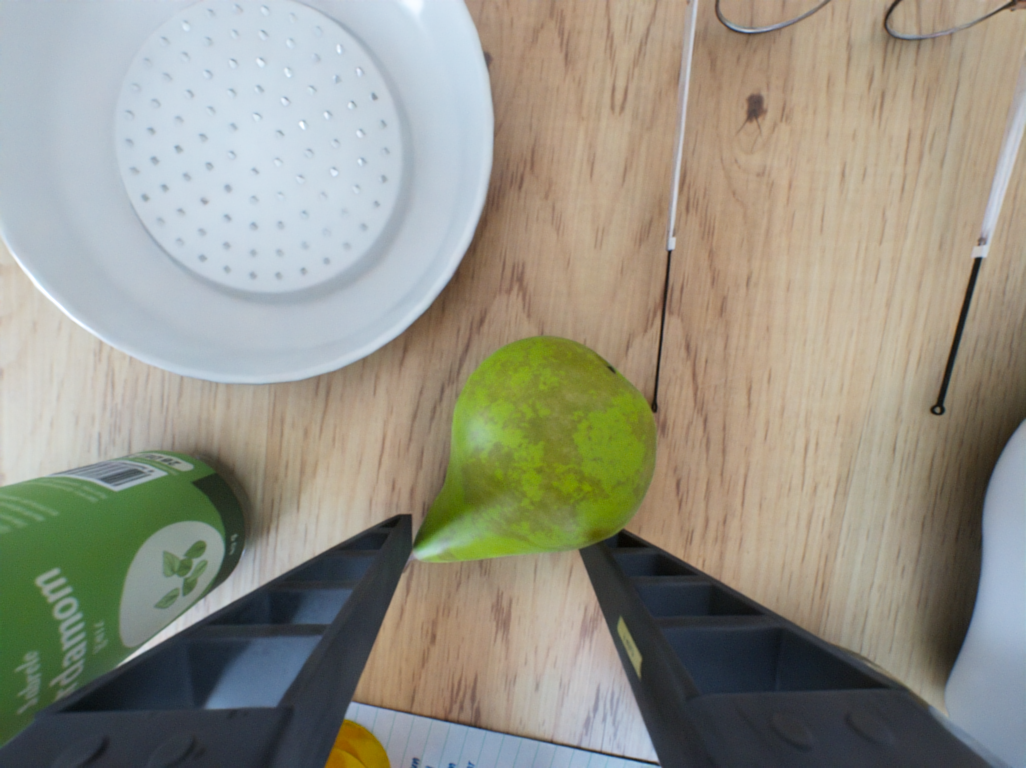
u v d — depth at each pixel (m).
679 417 0.138
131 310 0.111
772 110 0.128
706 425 0.139
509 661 0.146
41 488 0.088
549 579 0.143
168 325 0.114
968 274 0.136
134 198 0.111
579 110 0.126
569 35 0.123
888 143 0.130
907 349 0.138
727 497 0.142
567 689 0.148
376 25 0.112
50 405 0.130
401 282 0.118
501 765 0.150
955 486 0.144
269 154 0.110
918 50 0.127
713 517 0.142
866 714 0.053
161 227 0.112
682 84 0.114
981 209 0.133
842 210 0.132
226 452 0.134
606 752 0.152
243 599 0.078
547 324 0.133
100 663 0.084
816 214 0.132
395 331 0.106
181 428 0.133
